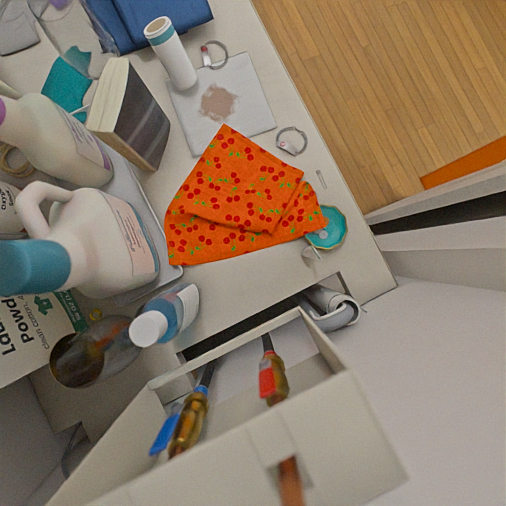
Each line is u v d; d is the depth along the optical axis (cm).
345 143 148.5
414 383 27.2
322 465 18.9
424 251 47.0
